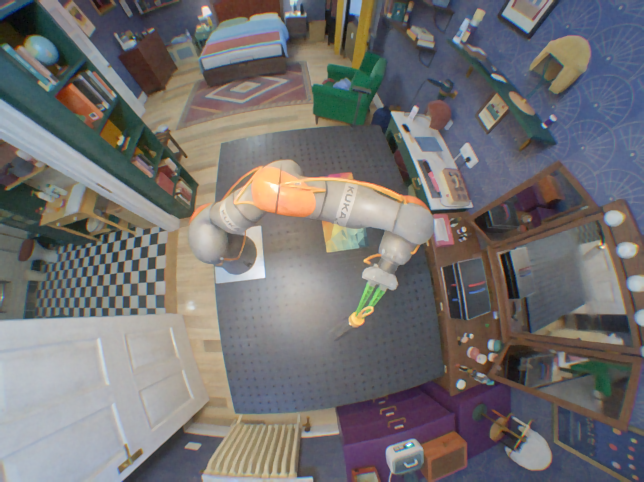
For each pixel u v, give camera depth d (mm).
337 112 2032
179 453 973
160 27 2279
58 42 380
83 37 1102
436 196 1217
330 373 952
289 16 2573
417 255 1129
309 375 947
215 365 1610
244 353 967
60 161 626
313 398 910
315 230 1154
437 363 959
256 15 2461
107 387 657
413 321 1028
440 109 1058
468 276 944
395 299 1061
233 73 2507
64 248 1845
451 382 950
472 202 1234
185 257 1880
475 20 550
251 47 2160
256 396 902
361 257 1131
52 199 1135
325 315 1035
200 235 664
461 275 946
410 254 528
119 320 936
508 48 573
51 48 353
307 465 973
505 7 469
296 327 1015
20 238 1435
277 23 2375
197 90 2664
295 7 2511
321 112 2097
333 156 1295
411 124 1405
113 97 767
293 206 484
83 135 653
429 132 1392
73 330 600
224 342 977
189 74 2875
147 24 2123
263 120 2387
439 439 737
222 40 2265
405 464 623
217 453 914
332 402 905
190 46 2669
